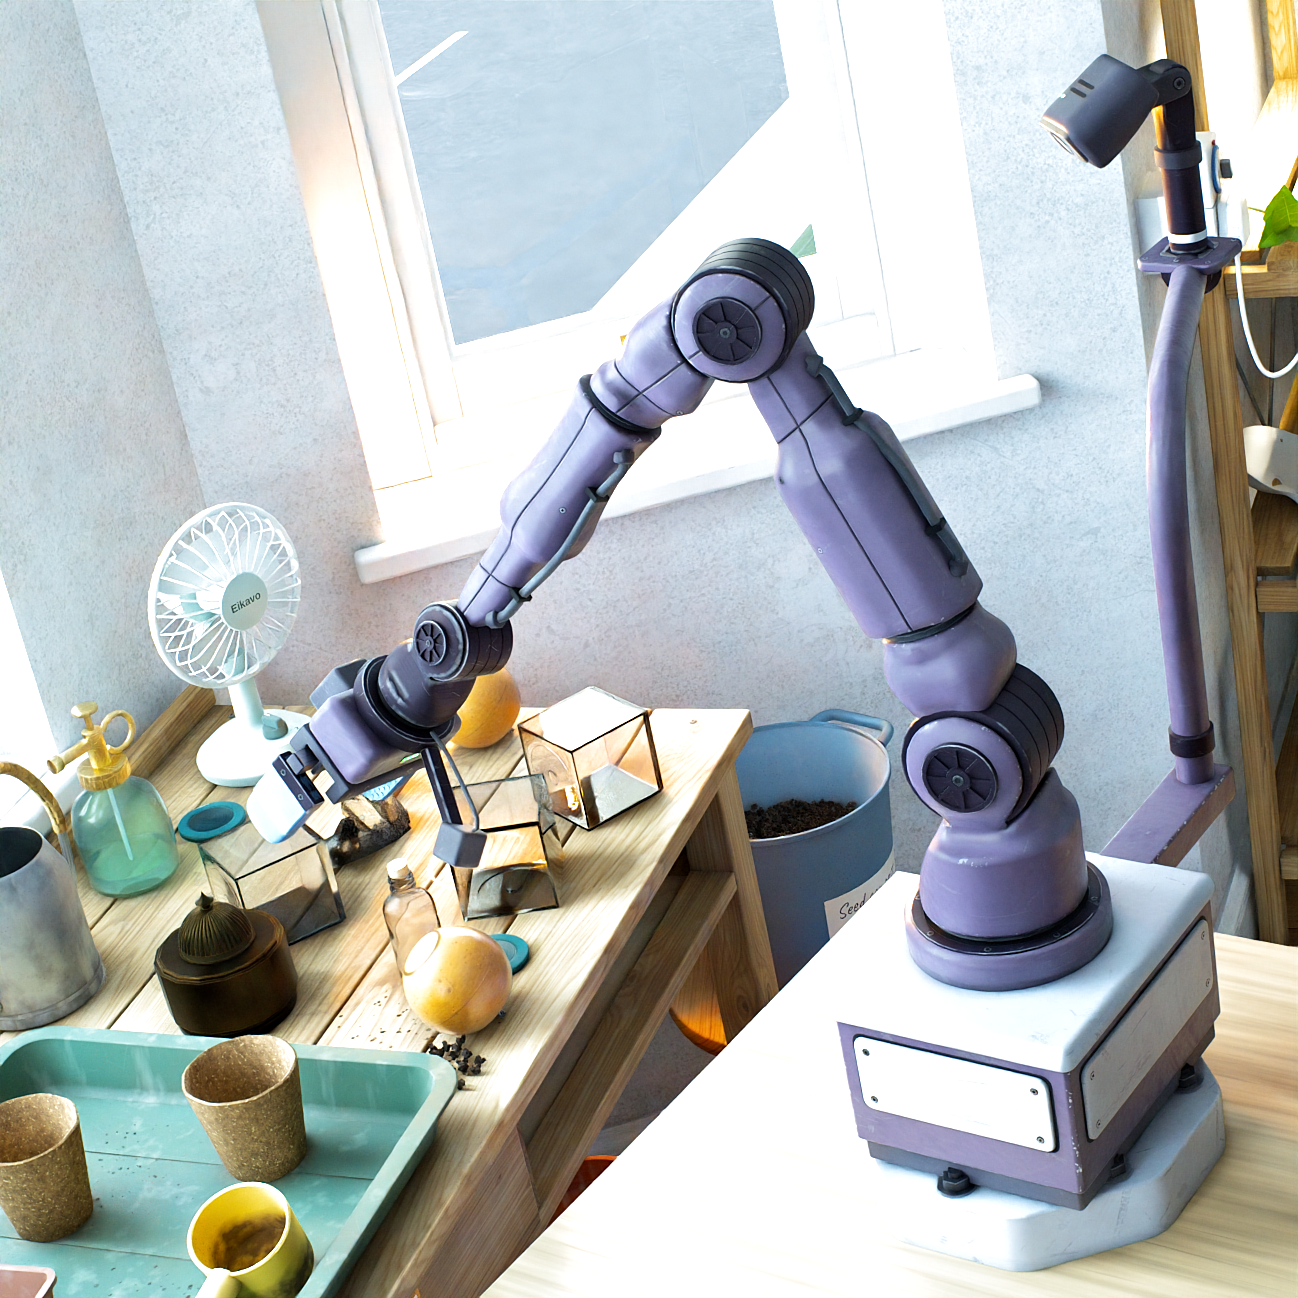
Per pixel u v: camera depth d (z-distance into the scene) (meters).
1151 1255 1.689
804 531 1.614
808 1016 1.993
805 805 2.768
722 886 2.392
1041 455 2.825
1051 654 2.922
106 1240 1.854
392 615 2.730
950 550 1.600
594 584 2.767
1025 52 2.646
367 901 2.207
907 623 1.611
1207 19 3.166
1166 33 2.803
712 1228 1.796
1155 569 1.782
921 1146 1.714
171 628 2.581
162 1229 1.855
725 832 2.394
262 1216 1.789
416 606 2.732
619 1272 1.772
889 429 1.601
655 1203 1.830
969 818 1.648
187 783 2.445
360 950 2.142
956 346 2.874
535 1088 1.966
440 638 1.720
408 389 2.777
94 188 2.456
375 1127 1.920
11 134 2.335
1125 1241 1.700
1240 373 3.159
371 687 1.769
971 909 1.664
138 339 2.527
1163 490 1.761
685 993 2.760
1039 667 2.925
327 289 2.715
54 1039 2.022
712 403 2.859
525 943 2.097
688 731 2.363
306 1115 1.947
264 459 2.634
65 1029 2.029
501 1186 1.949
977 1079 1.653
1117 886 1.750
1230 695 3.246
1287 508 3.213
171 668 2.355
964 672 1.610
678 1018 2.726
